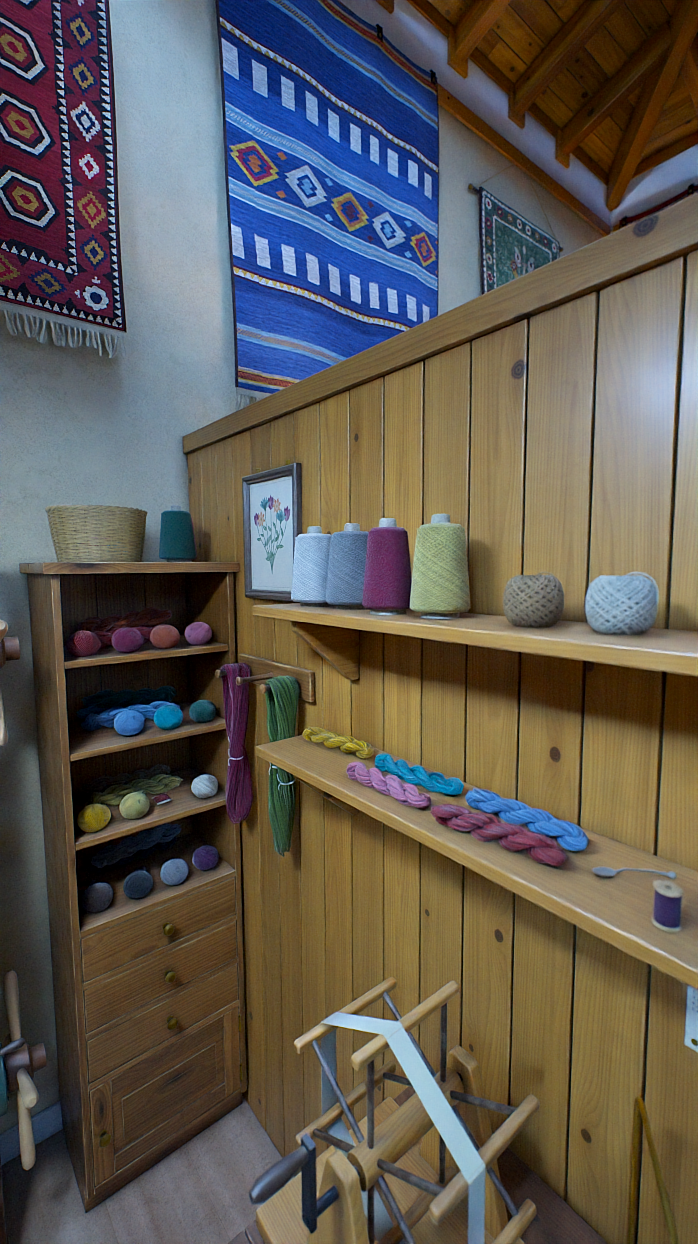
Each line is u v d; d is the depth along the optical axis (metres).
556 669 0.863
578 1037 0.875
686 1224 0.764
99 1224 1.528
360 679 1.244
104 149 1.627
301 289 2.080
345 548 1.053
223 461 1.696
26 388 1.588
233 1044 1.788
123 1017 1.547
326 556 1.139
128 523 1.502
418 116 2.412
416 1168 0.935
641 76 2.839
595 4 2.530
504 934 0.976
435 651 1.060
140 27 1.715
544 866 0.734
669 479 0.719
